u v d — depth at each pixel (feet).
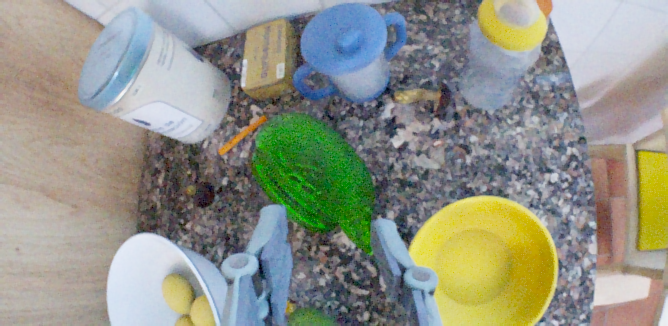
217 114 1.152
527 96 0.831
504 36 0.530
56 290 0.777
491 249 0.735
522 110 0.828
